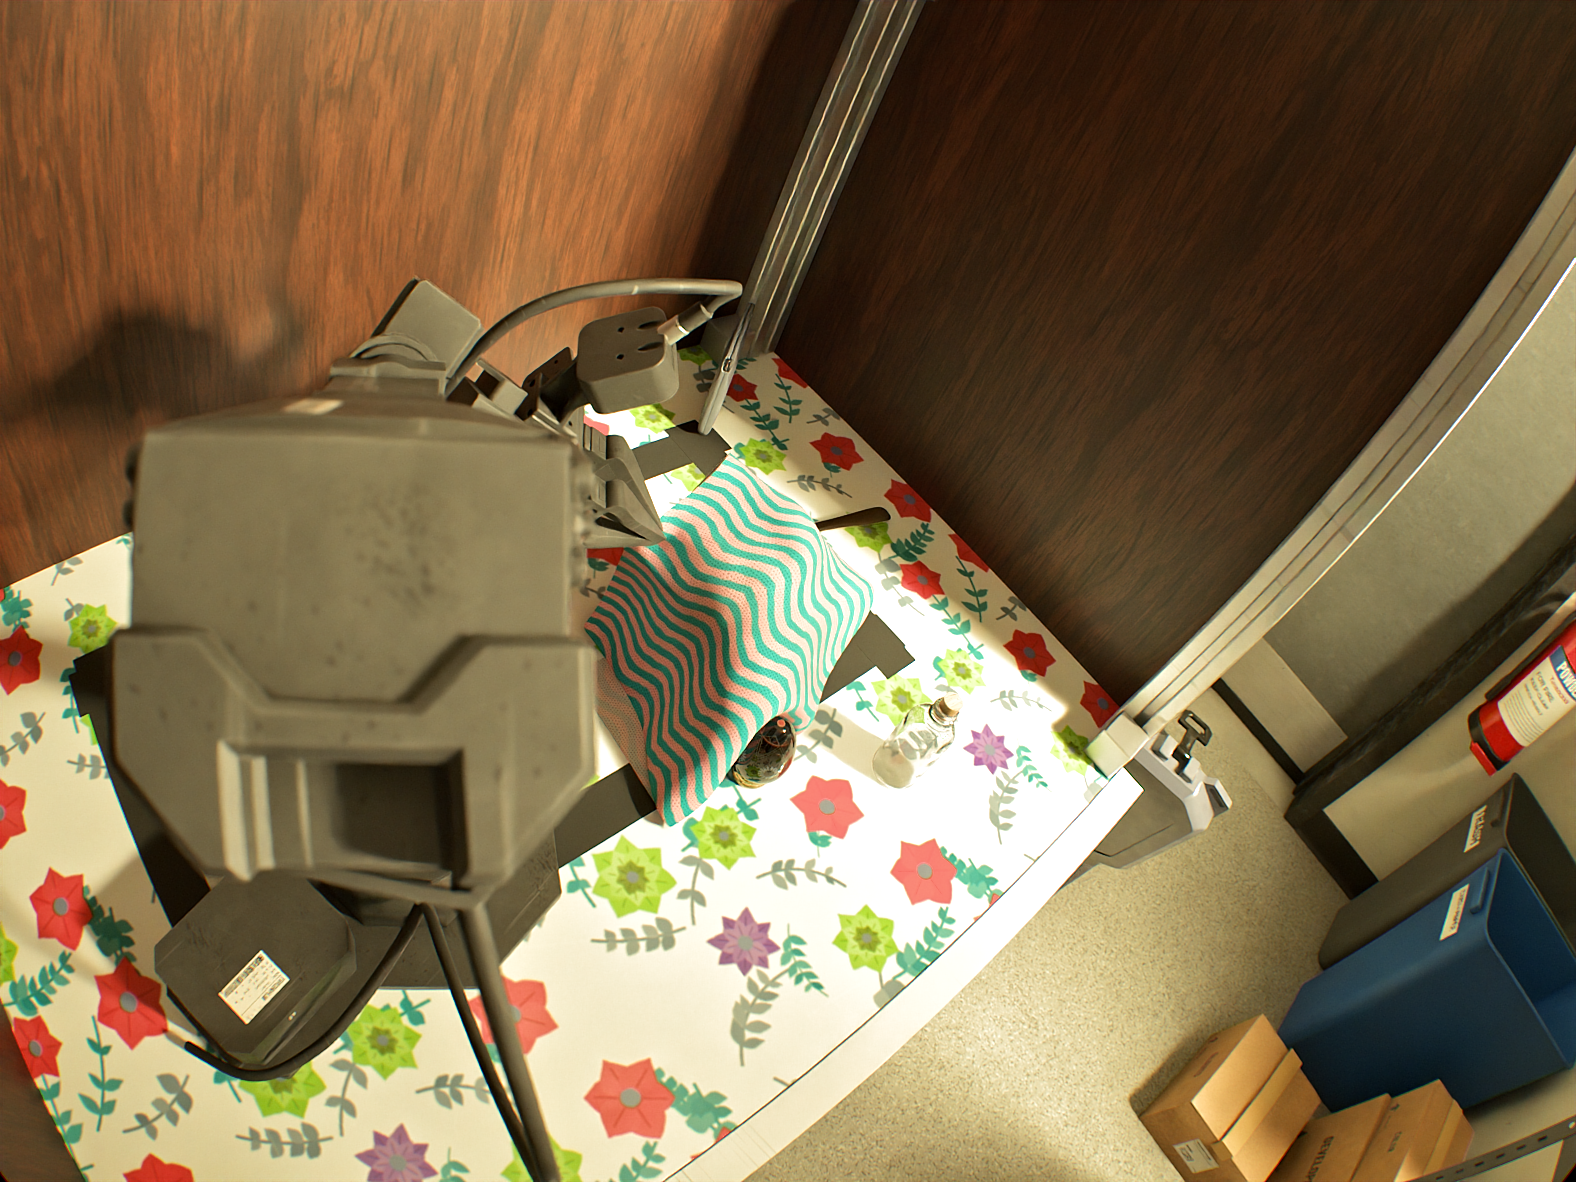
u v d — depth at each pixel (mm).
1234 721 2140
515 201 636
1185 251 617
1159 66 566
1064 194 674
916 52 714
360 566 152
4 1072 265
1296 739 2032
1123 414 710
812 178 807
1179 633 737
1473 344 441
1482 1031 1095
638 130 662
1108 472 740
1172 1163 1289
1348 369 551
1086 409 735
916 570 836
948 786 691
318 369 618
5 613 479
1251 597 635
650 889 560
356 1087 406
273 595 144
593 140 640
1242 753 2073
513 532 165
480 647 156
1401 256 488
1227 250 591
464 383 447
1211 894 1750
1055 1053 1406
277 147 454
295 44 407
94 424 482
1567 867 1328
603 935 528
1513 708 1319
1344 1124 1210
